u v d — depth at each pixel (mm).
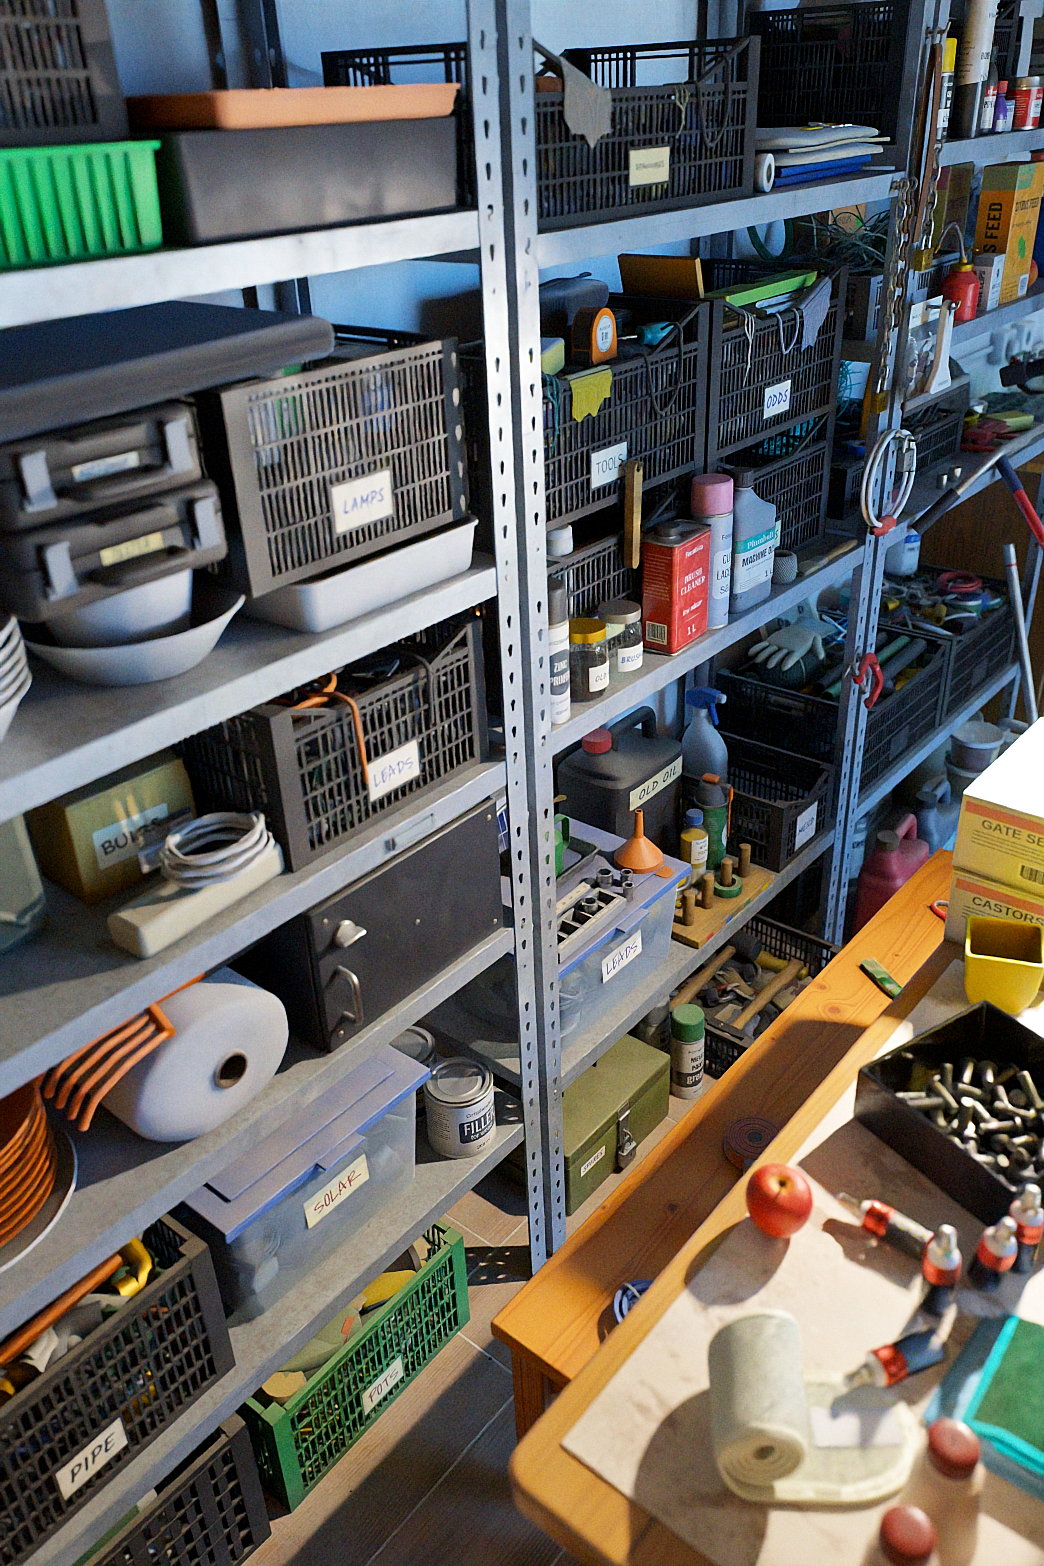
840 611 3085
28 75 948
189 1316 1490
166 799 1357
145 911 1246
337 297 1654
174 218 1044
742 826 2433
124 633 1163
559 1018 1880
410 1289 1833
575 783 2294
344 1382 1763
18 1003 1190
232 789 1384
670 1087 2435
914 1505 923
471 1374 1922
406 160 1191
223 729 1345
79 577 1063
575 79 1341
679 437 1826
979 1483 902
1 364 1090
